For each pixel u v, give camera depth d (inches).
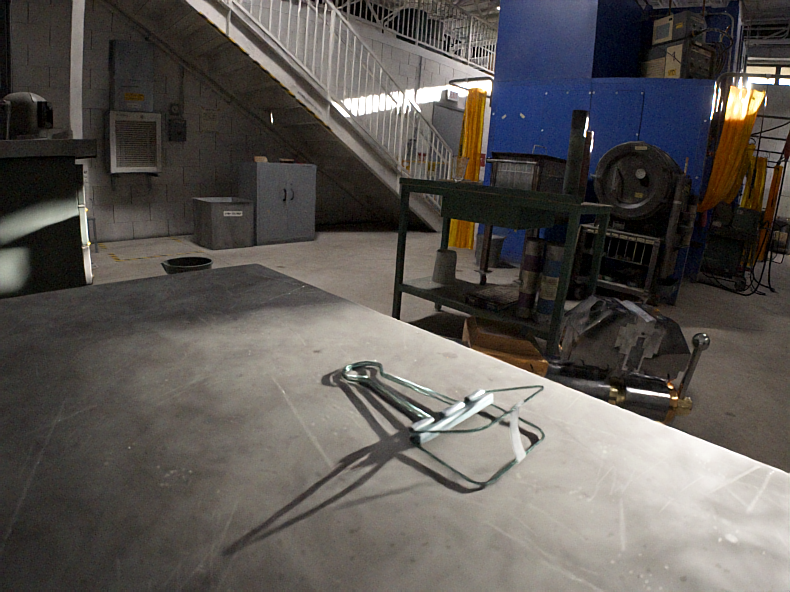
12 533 3.82
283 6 191.87
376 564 4.25
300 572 4.07
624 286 115.64
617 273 123.29
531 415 7.38
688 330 106.59
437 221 251.11
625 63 157.96
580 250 122.39
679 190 101.90
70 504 4.42
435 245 205.27
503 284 140.13
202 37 149.46
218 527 4.51
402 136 210.56
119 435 5.86
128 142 153.65
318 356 9.17
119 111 147.54
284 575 4.01
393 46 247.55
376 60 186.48
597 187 116.29
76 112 110.53
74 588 3.40
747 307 136.79
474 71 307.73
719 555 4.25
